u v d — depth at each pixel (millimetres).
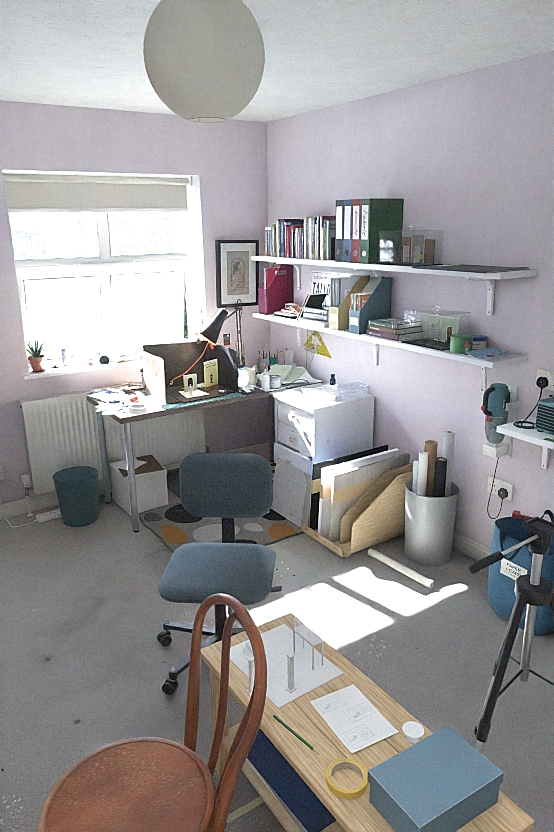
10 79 2948
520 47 2535
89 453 4100
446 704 2394
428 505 3236
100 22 2131
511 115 2793
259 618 2927
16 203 3727
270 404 4688
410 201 3367
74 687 2513
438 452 3512
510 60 2741
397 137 3366
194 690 1623
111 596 3119
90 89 3189
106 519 3931
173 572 2503
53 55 2539
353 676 1880
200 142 4103
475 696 2432
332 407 3666
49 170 3649
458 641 2747
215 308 4447
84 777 1543
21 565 3417
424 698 2425
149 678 2555
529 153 2753
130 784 1526
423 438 3591
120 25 2166
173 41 1489
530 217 2800
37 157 3599
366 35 2329
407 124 3294
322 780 1534
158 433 4334
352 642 2751
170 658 2669
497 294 3012
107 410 3630
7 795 2045
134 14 2055
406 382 3627
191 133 4056
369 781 1455
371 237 3336
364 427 3852
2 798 2035
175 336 4682
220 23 1481
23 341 3792
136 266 4275
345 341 4022
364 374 3923
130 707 2404
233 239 4397
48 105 3568
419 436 3615
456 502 3301
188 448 4498
